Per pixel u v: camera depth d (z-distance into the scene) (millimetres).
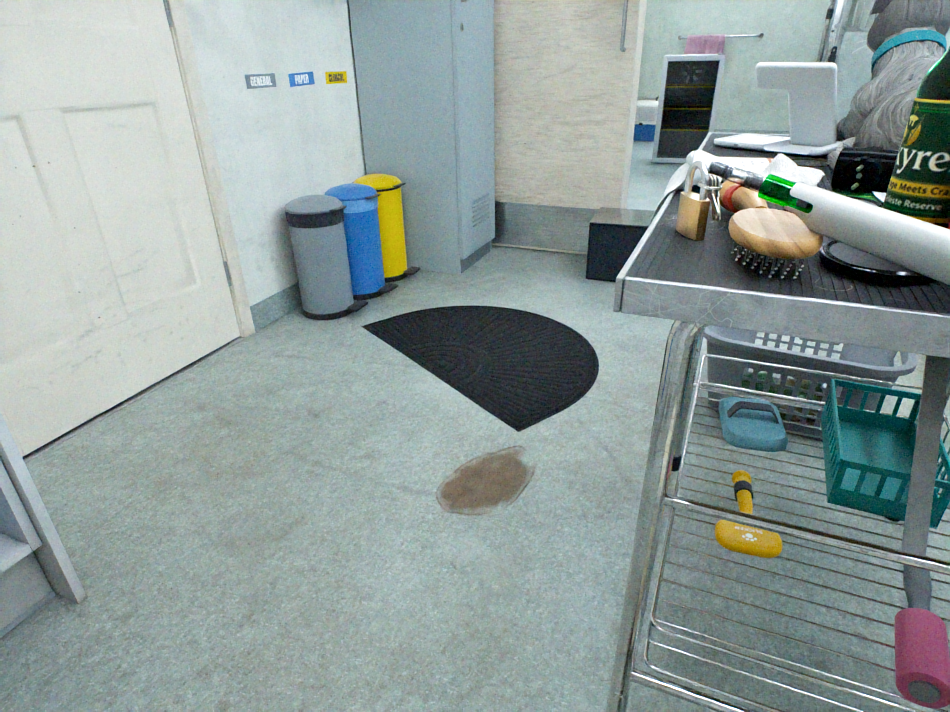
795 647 1038
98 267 1660
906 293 412
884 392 1126
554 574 1190
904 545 540
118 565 1232
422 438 1614
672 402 557
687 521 1316
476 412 1725
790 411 1562
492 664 1019
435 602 1135
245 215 2122
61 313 1592
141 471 1508
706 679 988
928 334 384
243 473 1494
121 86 1634
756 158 899
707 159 697
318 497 1408
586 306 2415
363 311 2409
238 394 1840
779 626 1076
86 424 1701
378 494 1414
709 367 1652
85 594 1156
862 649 1033
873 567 1193
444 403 1772
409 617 1106
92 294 1657
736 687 975
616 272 2627
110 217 1673
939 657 676
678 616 1098
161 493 1431
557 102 2723
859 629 1068
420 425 1670
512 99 2796
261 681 999
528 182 2941
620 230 2539
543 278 2717
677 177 712
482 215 2857
